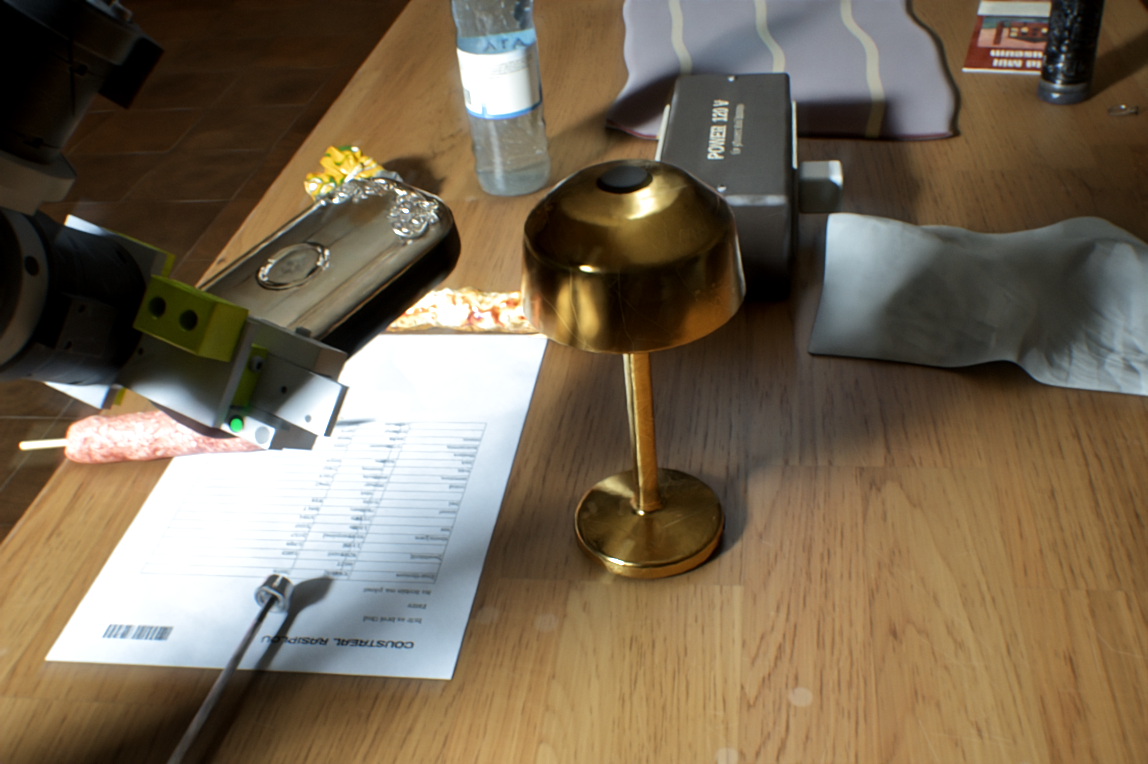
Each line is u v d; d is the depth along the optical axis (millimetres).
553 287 513
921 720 527
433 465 701
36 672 597
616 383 753
